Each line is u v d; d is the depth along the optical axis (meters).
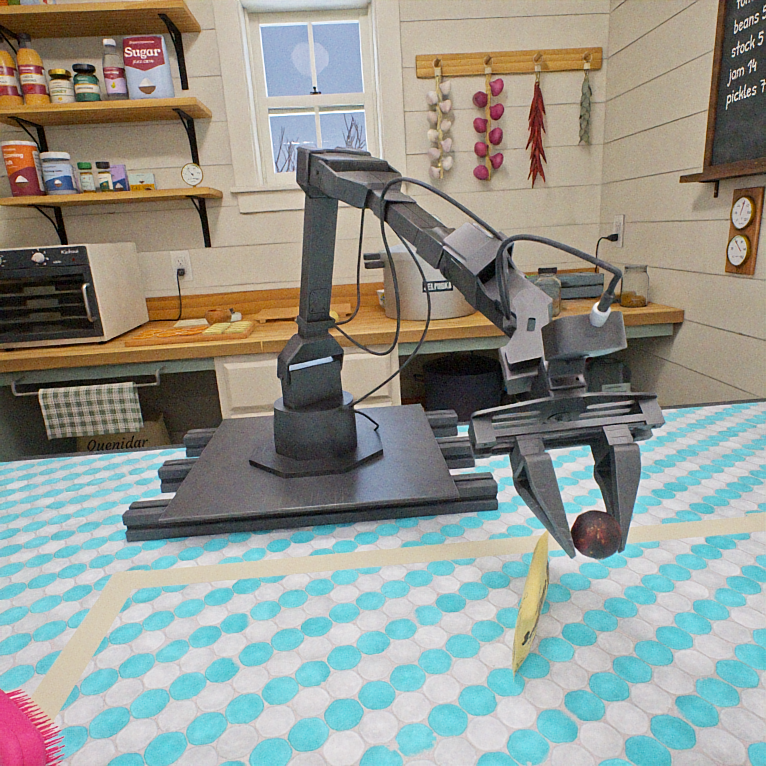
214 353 1.592
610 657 0.487
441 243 0.543
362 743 0.420
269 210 2.049
